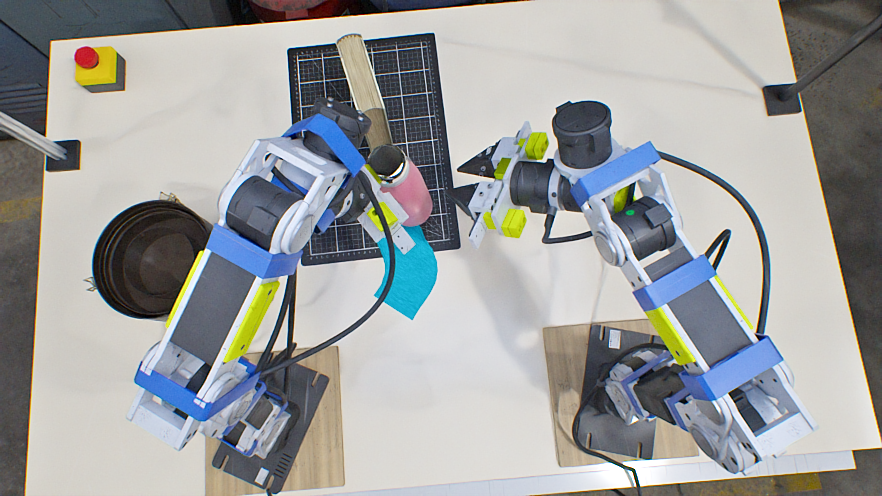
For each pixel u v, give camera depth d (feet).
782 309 3.370
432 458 3.237
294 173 1.937
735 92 3.652
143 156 3.636
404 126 3.636
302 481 3.185
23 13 4.365
